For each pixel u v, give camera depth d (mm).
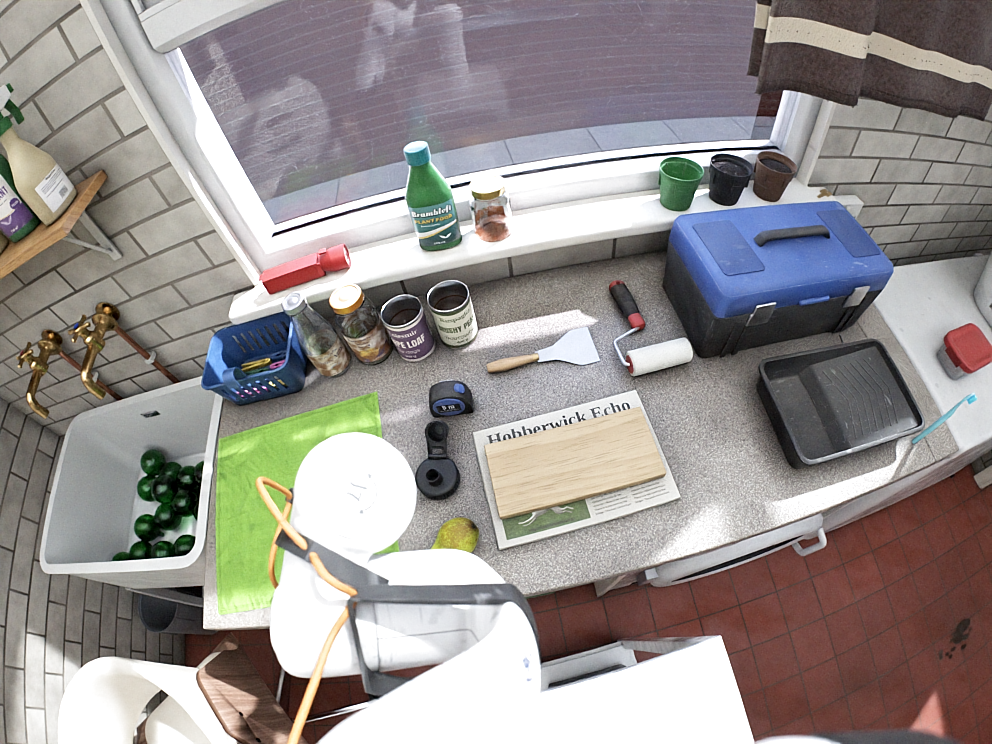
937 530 1275
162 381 987
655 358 736
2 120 314
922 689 993
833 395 670
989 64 253
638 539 628
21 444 912
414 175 656
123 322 795
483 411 769
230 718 669
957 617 1083
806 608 1258
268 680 1332
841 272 620
